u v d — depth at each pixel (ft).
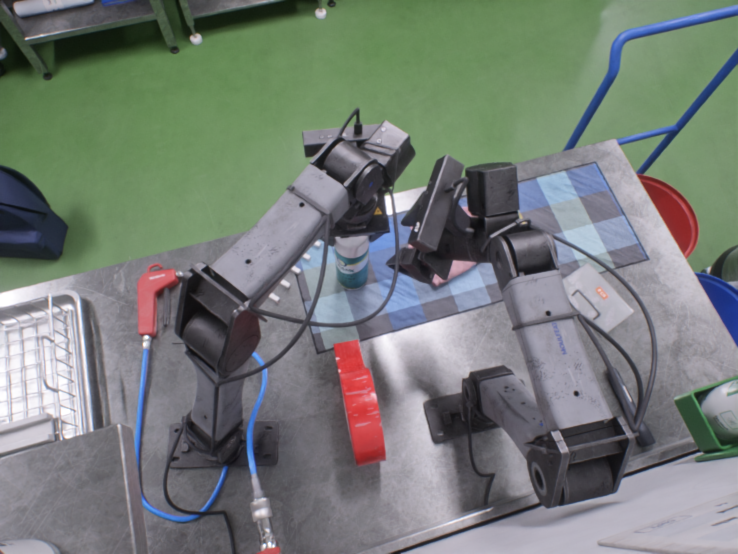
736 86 7.928
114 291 3.454
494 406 2.526
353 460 3.070
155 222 6.928
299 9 8.430
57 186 7.121
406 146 2.376
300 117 7.611
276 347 3.323
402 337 3.357
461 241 2.376
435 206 2.185
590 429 1.847
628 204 3.753
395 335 3.362
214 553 2.877
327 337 3.348
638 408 2.037
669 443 3.127
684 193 7.195
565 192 3.781
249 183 7.175
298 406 3.184
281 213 2.019
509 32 8.293
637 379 2.010
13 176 6.135
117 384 3.222
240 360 2.118
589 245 3.621
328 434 3.124
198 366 2.129
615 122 7.643
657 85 7.917
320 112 7.650
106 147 7.372
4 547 1.213
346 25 8.309
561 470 1.792
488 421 2.770
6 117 7.549
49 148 7.355
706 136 7.567
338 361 3.248
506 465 3.069
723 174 7.321
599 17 8.440
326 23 8.321
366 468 3.054
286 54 8.065
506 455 3.090
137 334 3.344
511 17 8.418
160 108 7.643
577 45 8.206
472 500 2.995
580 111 7.712
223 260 1.933
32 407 3.160
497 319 3.411
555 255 2.017
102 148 7.365
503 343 3.350
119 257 6.729
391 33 8.256
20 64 7.928
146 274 3.421
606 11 8.493
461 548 2.082
